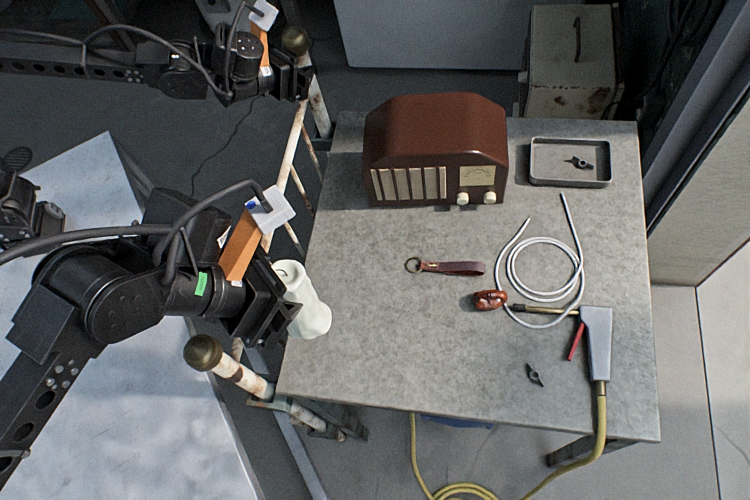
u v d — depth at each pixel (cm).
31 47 75.9
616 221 95.3
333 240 101.1
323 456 159.7
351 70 229.9
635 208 95.9
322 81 229.2
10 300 113.2
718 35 87.0
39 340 38.6
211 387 98.8
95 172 126.4
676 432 150.1
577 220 96.3
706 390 154.8
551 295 90.7
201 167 216.4
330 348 91.5
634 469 147.3
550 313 89.3
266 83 86.9
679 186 122.6
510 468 151.6
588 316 86.0
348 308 94.4
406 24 200.2
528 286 91.9
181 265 45.7
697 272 159.0
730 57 93.5
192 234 45.2
